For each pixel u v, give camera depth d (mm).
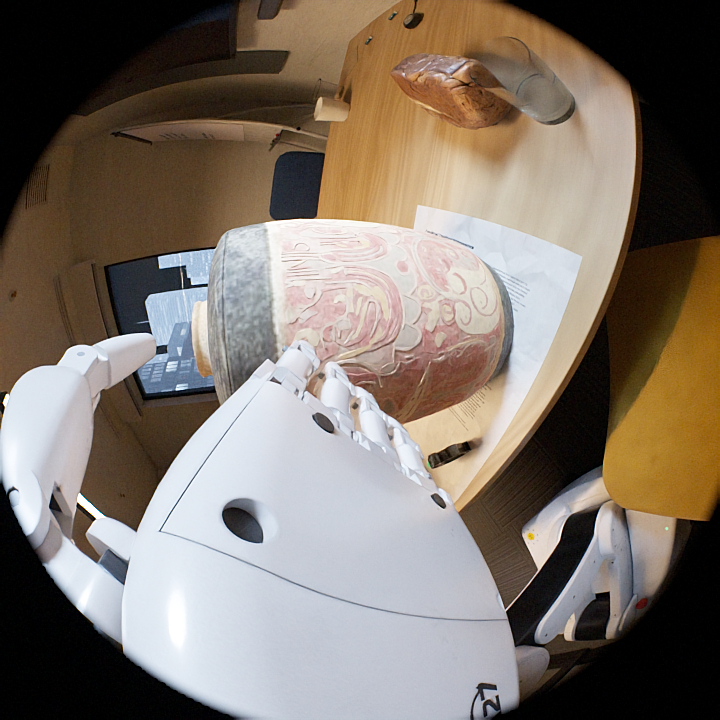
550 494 879
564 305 217
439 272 215
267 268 167
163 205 1417
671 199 274
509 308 272
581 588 252
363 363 187
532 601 289
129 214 1299
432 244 235
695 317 153
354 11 273
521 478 1041
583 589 250
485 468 339
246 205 1728
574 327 210
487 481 335
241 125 897
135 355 66
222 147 1362
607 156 119
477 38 153
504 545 1093
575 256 193
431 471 461
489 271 264
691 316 161
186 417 2598
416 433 498
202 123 789
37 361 767
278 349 166
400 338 195
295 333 167
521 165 218
